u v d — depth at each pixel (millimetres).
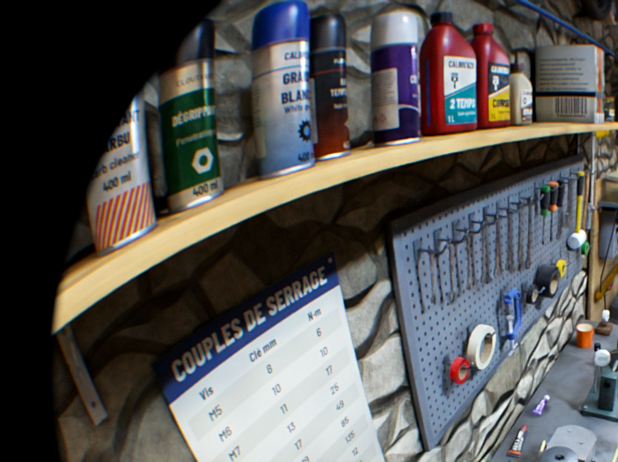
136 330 338
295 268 581
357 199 670
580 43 1480
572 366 1965
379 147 508
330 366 697
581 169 1768
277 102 306
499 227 1169
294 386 622
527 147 1263
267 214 500
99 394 293
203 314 437
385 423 891
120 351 319
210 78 243
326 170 343
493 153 1076
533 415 1684
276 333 567
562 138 1532
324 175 343
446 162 890
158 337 373
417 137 522
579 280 2150
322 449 706
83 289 148
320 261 622
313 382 663
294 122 330
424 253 870
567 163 1584
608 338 2174
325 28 344
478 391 1258
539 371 1824
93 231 180
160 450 390
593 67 1072
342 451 761
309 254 601
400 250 793
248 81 379
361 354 779
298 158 353
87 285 151
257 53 270
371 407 836
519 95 844
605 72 1904
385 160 417
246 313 504
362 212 692
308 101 338
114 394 315
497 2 850
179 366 408
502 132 644
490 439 1463
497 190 1107
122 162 172
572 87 1129
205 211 236
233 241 457
